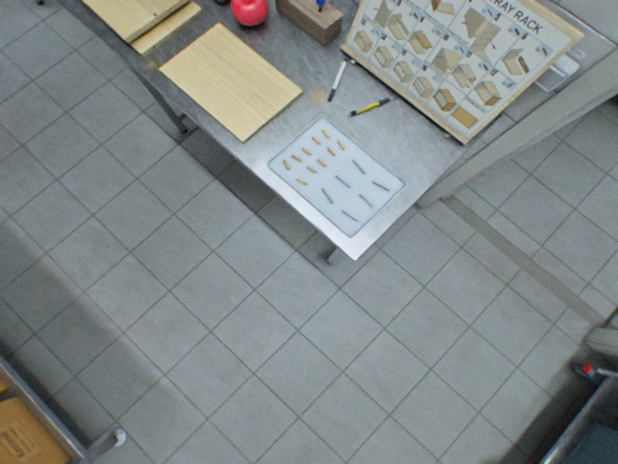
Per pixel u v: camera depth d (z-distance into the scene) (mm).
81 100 1879
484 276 1721
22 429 1255
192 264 1706
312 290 1691
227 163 1818
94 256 1705
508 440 1568
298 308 1672
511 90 730
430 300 1692
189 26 953
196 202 1772
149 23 903
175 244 1725
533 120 857
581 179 1836
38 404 1353
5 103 1866
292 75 927
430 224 1770
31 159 1804
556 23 612
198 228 1744
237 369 1610
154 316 1652
